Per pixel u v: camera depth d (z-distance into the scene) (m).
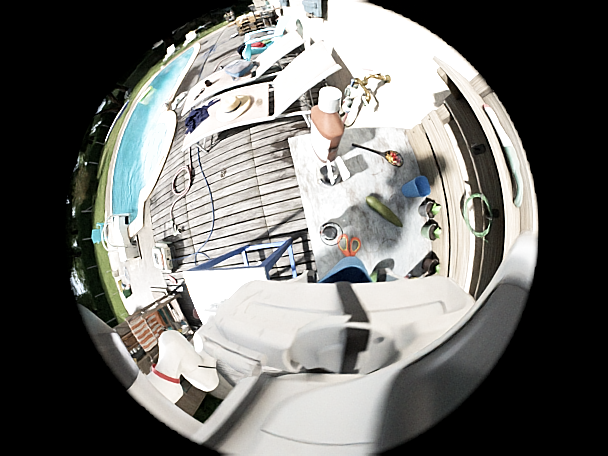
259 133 1.293
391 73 0.317
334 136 0.278
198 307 0.585
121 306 2.232
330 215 0.468
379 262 0.468
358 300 0.080
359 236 0.466
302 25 0.488
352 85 0.519
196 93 0.979
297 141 0.454
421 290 0.082
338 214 0.466
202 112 0.968
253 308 0.099
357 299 0.081
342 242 0.472
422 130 0.323
